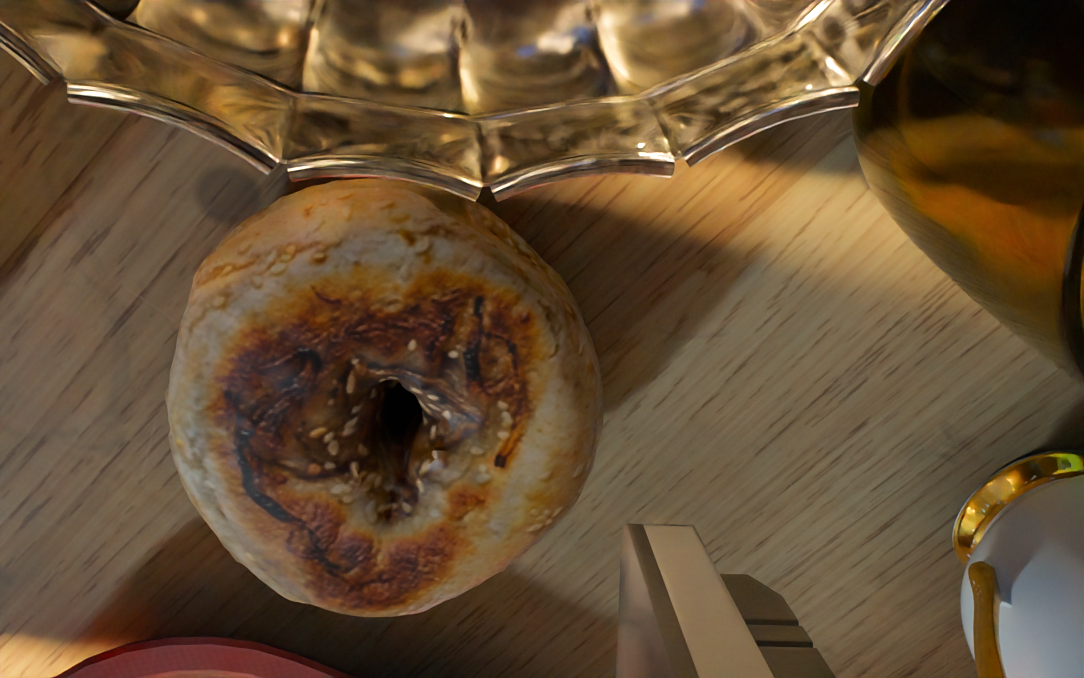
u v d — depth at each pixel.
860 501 0.257
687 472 0.243
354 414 0.181
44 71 0.108
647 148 0.128
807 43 0.131
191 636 0.222
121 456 0.215
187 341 0.170
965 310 0.229
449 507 0.192
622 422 0.231
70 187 0.183
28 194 0.182
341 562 0.196
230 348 0.170
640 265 0.210
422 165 0.122
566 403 0.184
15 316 0.194
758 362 0.228
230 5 0.154
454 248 0.167
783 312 0.222
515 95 0.162
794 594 0.272
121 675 0.223
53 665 0.245
